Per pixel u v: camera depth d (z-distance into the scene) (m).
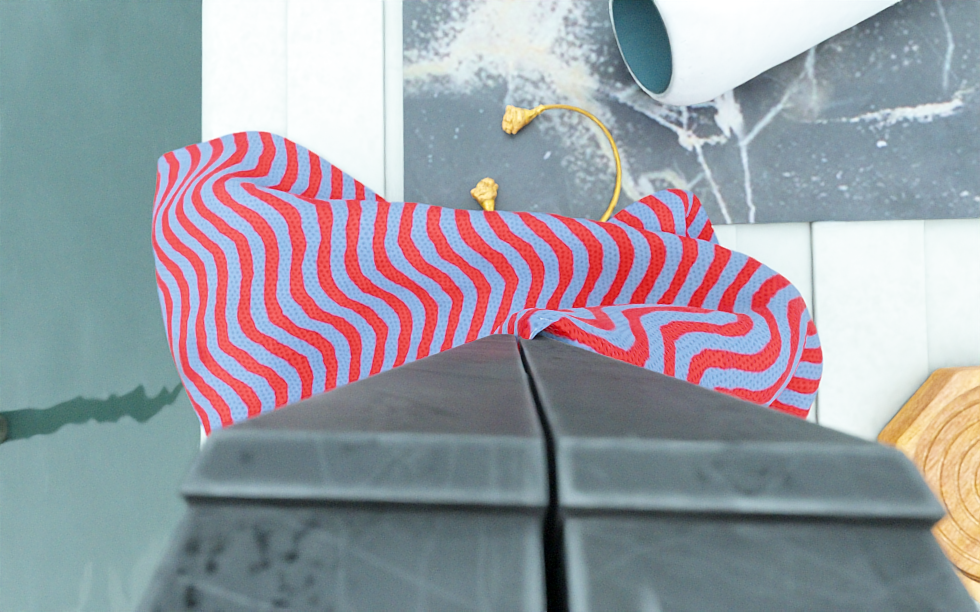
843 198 0.243
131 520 1.316
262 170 0.259
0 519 1.339
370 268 0.236
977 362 0.242
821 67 0.245
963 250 0.244
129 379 1.327
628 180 0.249
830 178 0.243
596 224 0.235
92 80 1.355
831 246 0.245
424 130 0.257
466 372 0.068
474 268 0.240
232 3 0.271
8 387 1.348
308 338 0.244
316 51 0.264
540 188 0.252
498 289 0.245
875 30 0.244
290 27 0.266
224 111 0.270
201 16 1.340
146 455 1.318
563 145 0.252
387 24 0.266
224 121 0.270
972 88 0.240
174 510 1.310
